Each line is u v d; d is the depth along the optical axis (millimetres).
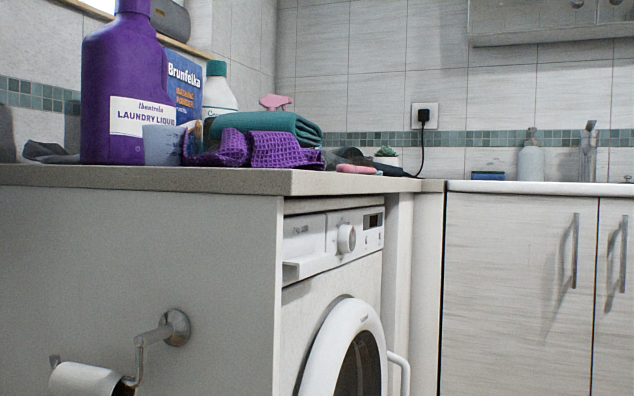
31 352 809
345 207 976
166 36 1396
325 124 1899
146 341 636
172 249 702
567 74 1590
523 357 1272
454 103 1721
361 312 943
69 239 774
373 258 1167
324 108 1899
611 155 1549
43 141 1052
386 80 1808
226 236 669
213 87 1261
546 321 1251
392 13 1796
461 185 1313
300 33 1931
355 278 1052
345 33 1863
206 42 1586
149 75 855
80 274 767
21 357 818
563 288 1235
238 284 663
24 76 1008
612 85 1545
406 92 1782
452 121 1725
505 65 1658
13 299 822
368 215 1102
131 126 829
